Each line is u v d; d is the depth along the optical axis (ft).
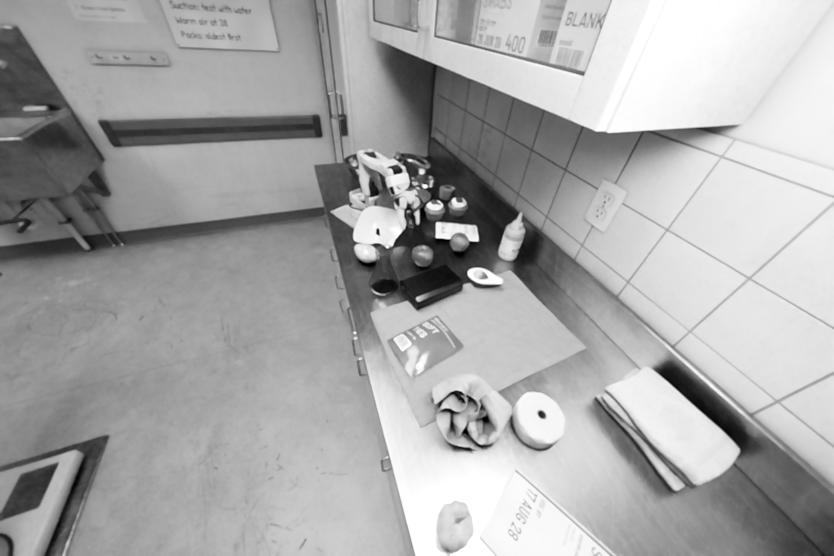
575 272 2.689
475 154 3.956
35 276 6.353
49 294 6.025
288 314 6.090
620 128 1.227
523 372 2.180
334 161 8.023
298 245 7.807
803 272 1.437
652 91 1.163
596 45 1.122
